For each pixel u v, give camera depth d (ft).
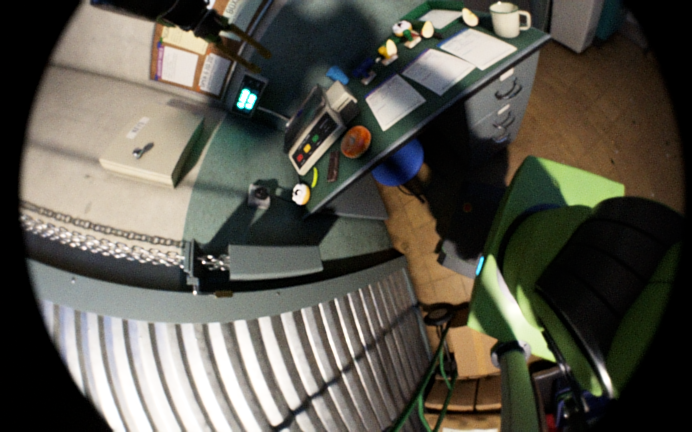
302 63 1.732
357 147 1.323
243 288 1.084
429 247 2.927
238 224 1.395
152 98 0.685
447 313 1.948
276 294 1.135
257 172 1.917
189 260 0.527
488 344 1.038
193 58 0.823
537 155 1.483
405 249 3.309
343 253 2.347
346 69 2.022
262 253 0.957
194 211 1.034
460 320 1.678
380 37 1.566
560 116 0.955
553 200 0.386
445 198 2.885
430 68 0.999
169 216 0.782
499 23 0.351
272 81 1.822
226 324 0.690
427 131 3.384
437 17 0.899
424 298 2.679
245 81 1.422
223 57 1.094
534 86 1.297
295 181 2.401
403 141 1.164
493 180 2.184
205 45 0.788
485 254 0.713
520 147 1.764
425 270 2.858
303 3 0.889
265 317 0.980
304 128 1.779
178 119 0.935
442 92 0.916
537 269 0.250
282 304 1.114
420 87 1.073
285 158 2.479
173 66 0.693
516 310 0.400
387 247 3.352
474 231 1.793
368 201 3.400
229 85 1.531
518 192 0.571
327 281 1.623
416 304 2.622
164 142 0.758
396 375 1.286
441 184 2.994
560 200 0.347
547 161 0.423
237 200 1.511
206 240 1.029
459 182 2.710
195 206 1.062
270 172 2.099
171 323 0.324
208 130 1.476
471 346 1.211
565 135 0.936
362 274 2.076
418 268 2.980
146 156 0.563
